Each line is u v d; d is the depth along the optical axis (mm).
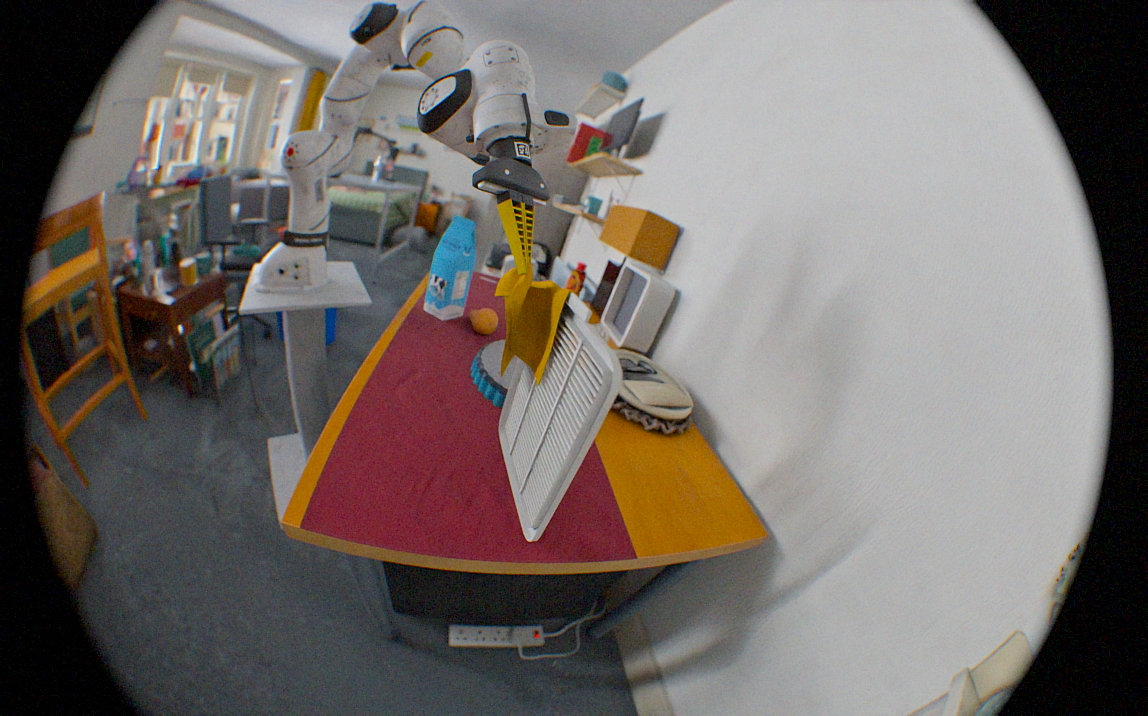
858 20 243
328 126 482
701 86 998
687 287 991
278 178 1807
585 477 504
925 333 304
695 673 550
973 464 188
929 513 243
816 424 503
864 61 298
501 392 572
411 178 4657
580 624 885
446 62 364
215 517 580
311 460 326
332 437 372
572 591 731
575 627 870
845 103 400
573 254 2333
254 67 1524
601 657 790
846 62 350
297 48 1649
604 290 1320
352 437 389
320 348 747
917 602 199
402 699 489
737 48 754
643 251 1075
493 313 786
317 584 651
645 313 1029
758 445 631
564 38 1711
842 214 470
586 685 692
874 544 320
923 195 277
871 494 357
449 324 792
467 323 834
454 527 345
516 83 291
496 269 1857
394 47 371
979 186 151
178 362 721
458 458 442
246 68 1402
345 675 471
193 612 299
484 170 293
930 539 225
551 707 604
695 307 938
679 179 1116
